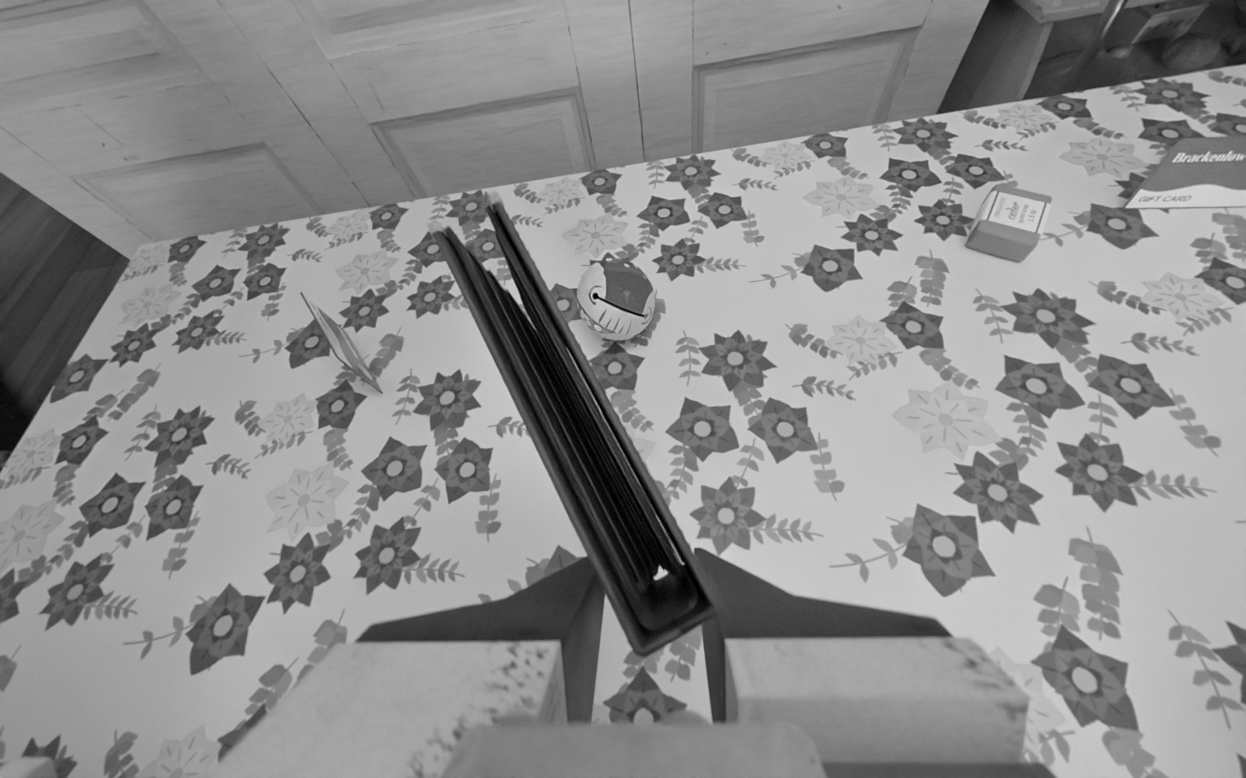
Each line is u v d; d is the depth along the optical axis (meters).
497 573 0.284
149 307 0.441
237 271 0.452
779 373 0.328
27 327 1.708
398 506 0.313
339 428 0.349
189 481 0.342
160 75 0.618
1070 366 0.306
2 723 0.276
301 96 0.650
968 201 0.386
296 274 0.440
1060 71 0.888
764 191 0.420
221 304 0.432
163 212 0.787
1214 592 0.238
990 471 0.280
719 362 0.339
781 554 0.271
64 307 1.739
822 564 0.266
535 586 0.100
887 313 0.342
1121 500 0.264
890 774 0.058
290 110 0.664
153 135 0.677
